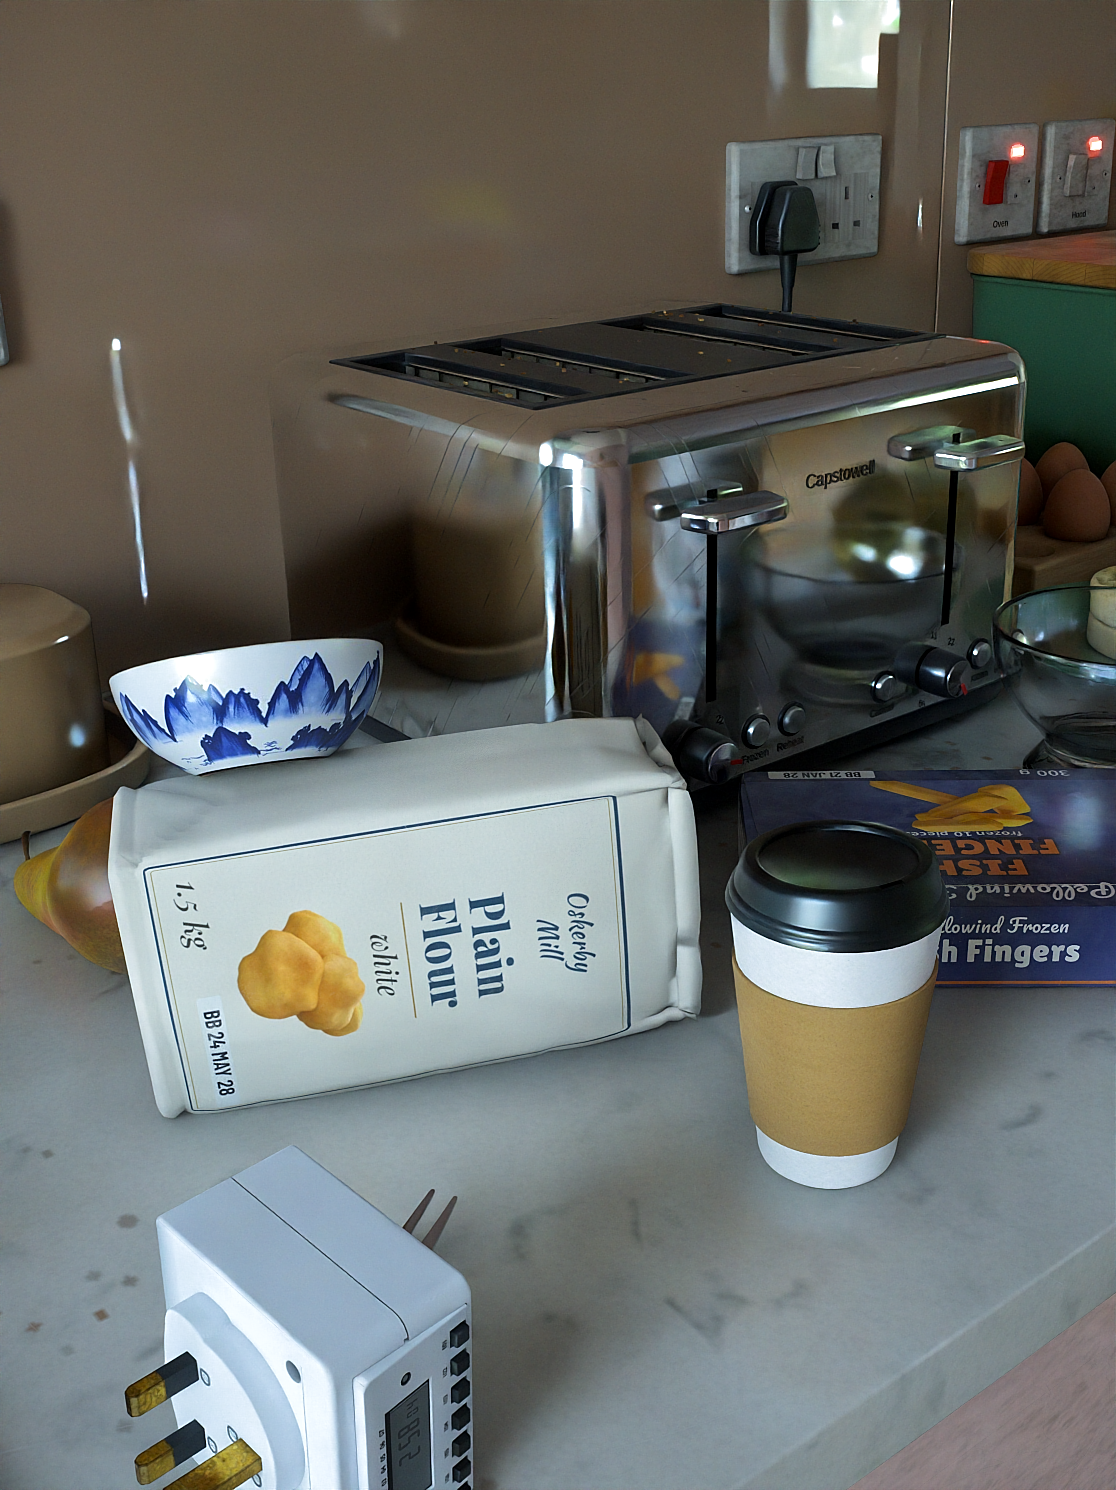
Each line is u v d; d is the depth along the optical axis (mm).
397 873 540
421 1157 543
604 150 1048
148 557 937
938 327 1290
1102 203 1356
